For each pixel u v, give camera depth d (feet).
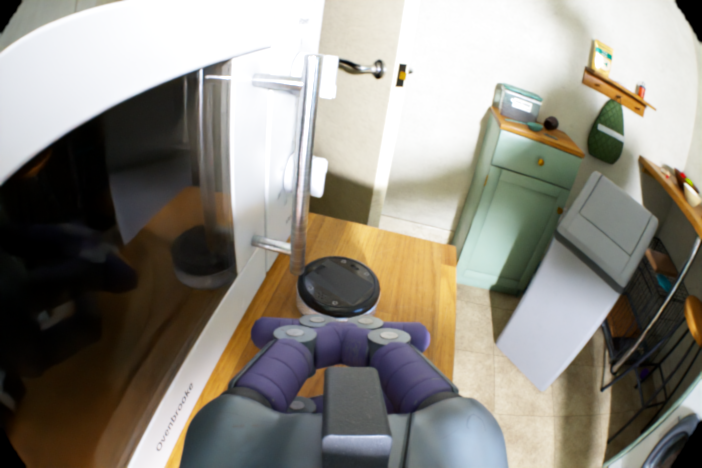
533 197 4.570
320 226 1.468
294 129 1.061
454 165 5.670
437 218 6.276
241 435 0.280
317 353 0.546
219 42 0.518
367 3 2.555
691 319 2.281
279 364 0.449
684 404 1.672
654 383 3.837
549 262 3.731
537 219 4.731
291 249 0.914
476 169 5.420
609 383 3.826
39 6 0.643
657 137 4.152
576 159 4.069
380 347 0.533
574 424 3.538
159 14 0.342
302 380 0.473
